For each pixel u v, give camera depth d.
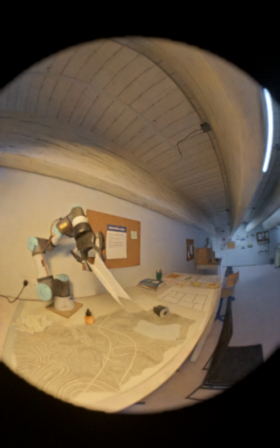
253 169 0.353
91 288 0.737
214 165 1.105
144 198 1.042
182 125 0.674
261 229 3.196
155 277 1.269
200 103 0.388
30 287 0.431
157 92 0.395
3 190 0.369
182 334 0.292
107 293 0.790
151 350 0.225
